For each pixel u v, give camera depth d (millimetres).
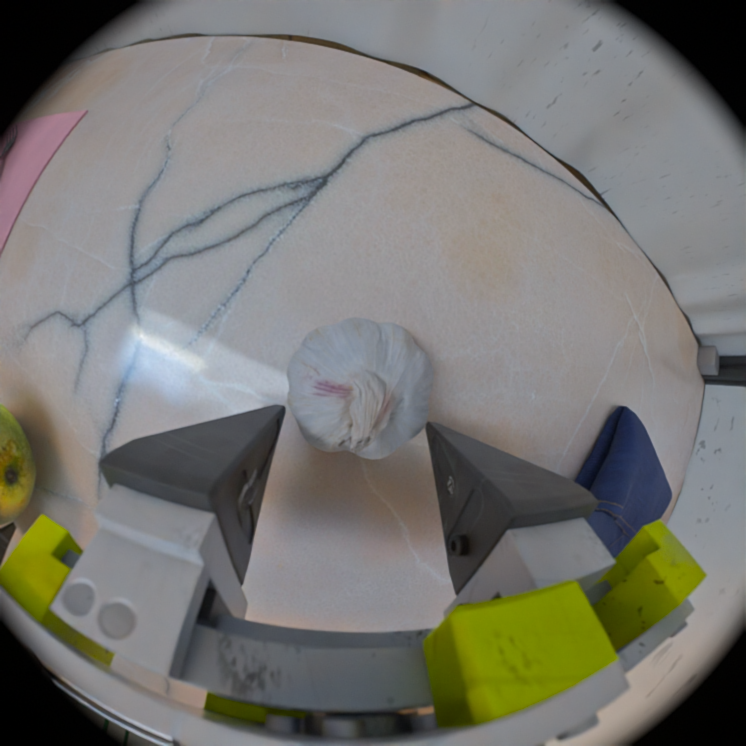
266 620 112
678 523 180
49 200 73
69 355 88
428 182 120
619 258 151
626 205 137
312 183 110
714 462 161
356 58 109
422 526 126
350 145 112
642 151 90
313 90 106
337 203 113
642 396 160
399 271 119
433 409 124
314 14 79
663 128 63
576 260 141
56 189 74
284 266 110
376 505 121
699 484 173
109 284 92
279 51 98
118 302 94
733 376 148
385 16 74
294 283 111
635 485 128
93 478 92
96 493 93
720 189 58
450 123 122
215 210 102
